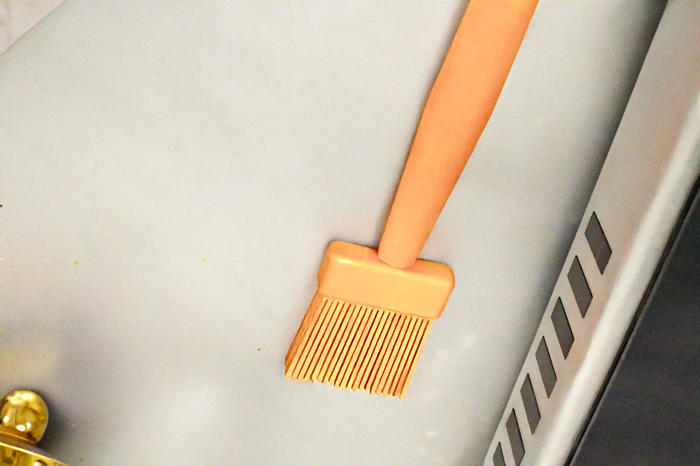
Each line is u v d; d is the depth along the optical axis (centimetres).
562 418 39.7
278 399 46.7
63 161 39.1
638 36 37.3
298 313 43.9
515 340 45.4
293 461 49.0
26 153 38.8
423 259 42.4
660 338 36.7
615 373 37.6
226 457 48.6
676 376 37.8
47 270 42.0
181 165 39.5
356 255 41.0
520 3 35.0
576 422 39.6
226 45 36.8
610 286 36.5
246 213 40.9
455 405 47.4
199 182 39.9
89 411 46.5
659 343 36.8
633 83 38.4
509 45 35.9
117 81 37.3
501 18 35.3
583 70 38.0
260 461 48.9
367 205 40.9
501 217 41.6
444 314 44.3
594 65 37.9
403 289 41.6
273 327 44.2
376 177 40.2
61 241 41.2
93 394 46.0
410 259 41.2
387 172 40.1
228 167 39.6
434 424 48.1
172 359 45.0
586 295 38.1
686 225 33.9
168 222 40.9
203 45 36.7
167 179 39.8
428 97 38.3
